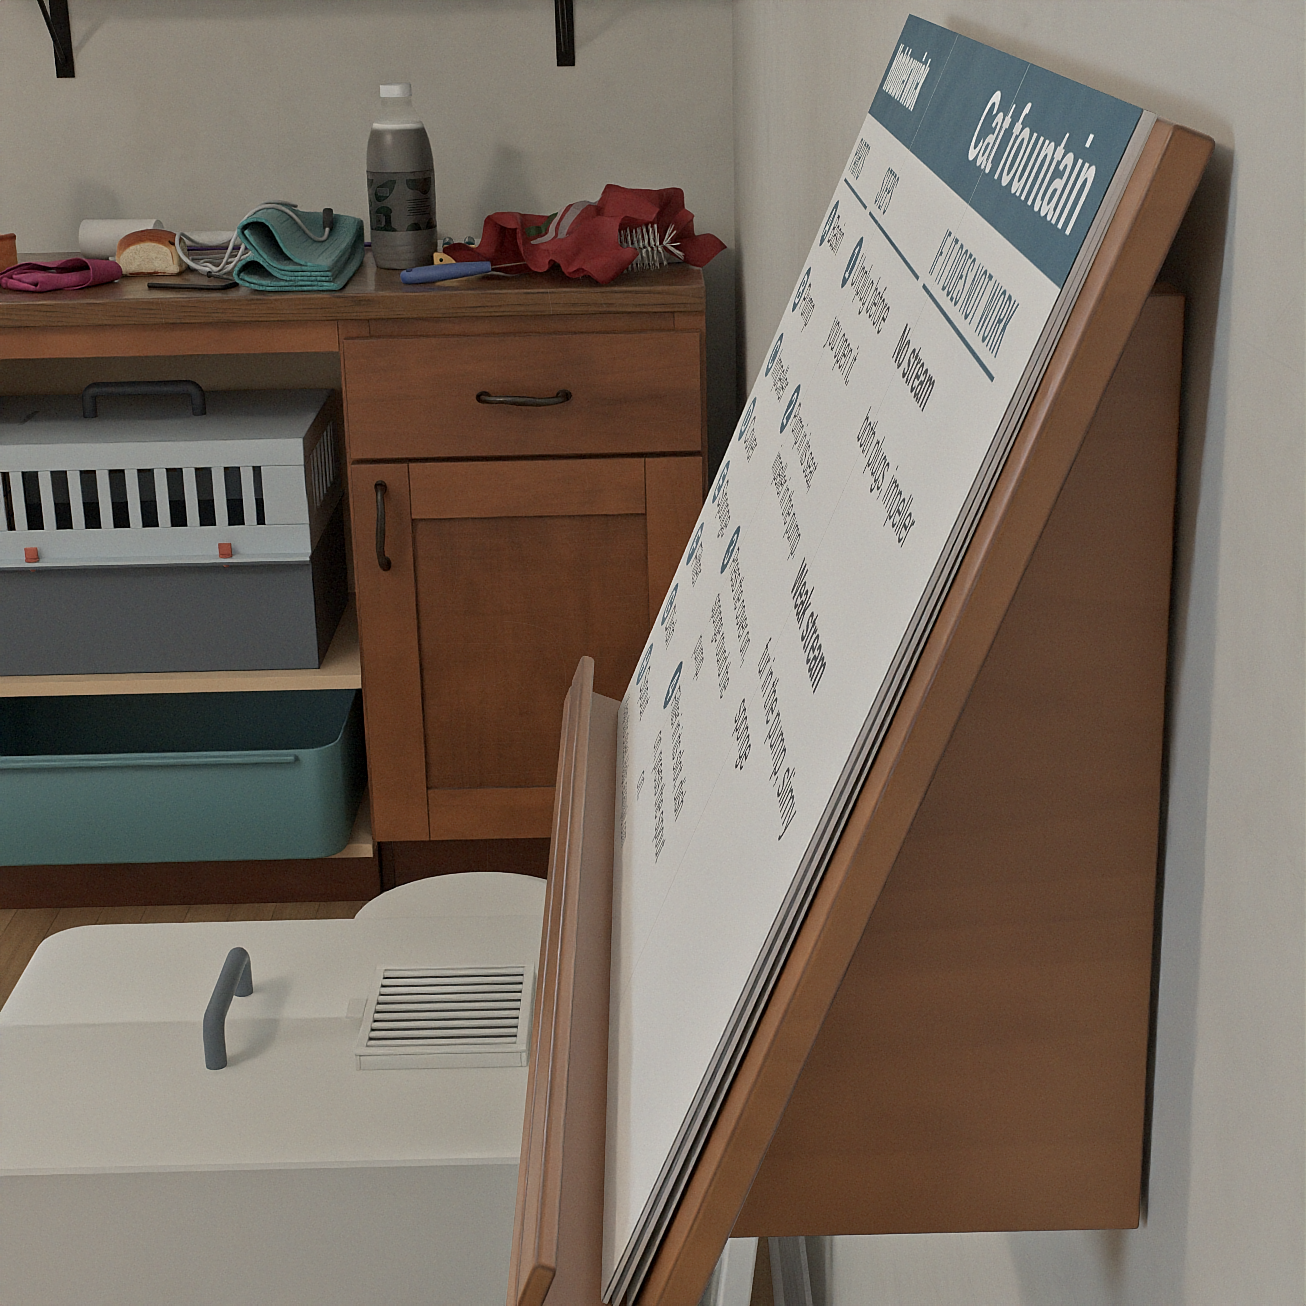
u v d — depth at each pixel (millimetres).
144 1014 1792
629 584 2807
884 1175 548
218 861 2984
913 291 634
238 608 2857
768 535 726
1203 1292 497
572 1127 616
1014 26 711
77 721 3244
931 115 716
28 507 3119
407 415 2731
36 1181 1580
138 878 2991
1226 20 452
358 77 3009
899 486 555
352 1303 1612
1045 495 468
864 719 499
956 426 517
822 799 511
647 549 2785
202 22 2986
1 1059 1726
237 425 2862
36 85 3010
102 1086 1683
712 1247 523
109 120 3024
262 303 2691
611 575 2803
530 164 3045
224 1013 1707
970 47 691
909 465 552
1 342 2723
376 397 2723
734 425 3158
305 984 1835
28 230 3069
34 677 2878
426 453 2745
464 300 2691
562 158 3043
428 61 3003
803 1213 551
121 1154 1590
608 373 2716
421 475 2754
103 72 3005
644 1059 604
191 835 2871
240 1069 1703
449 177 3050
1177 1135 519
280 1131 1615
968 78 674
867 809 494
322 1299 1611
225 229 3070
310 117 3024
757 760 604
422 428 2736
